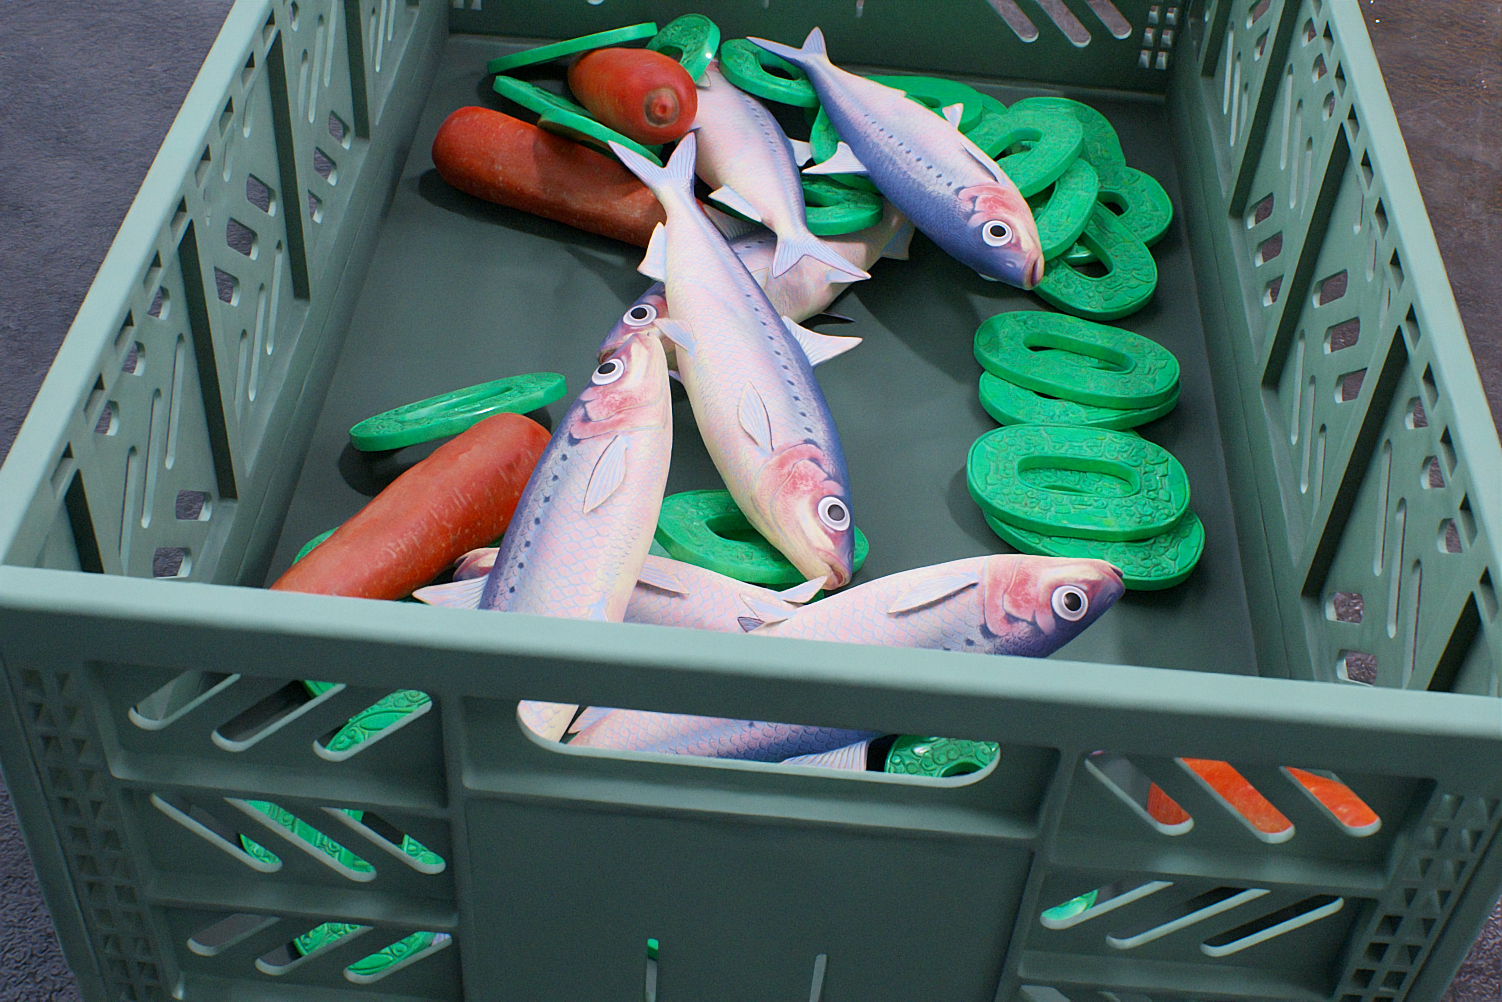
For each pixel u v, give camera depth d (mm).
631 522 656
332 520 749
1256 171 816
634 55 852
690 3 979
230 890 539
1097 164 927
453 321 839
